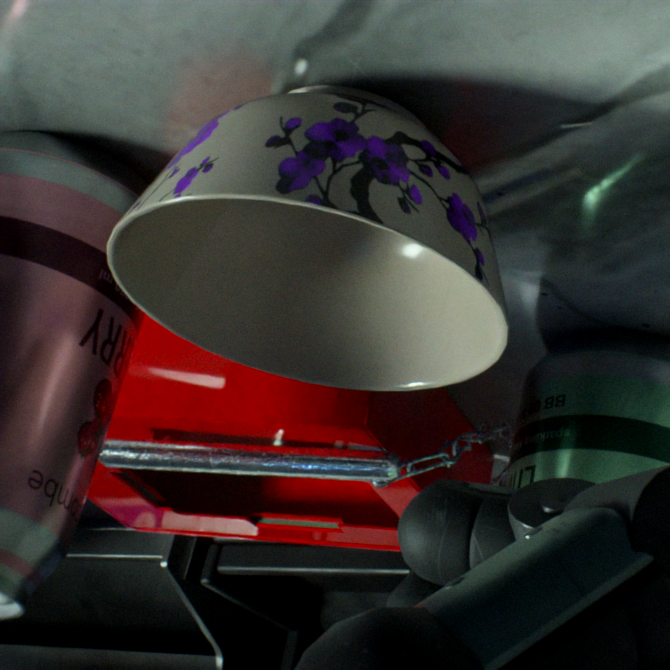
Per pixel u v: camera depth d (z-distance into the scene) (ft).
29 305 1.193
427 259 1.246
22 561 1.147
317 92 1.152
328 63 1.127
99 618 2.670
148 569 2.495
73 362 1.203
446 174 1.081
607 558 0.457
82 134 1.291
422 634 0.426
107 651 2.466
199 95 1.200
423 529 0.627
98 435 1.233
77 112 1.259
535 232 1.297
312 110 1.068
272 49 1.124
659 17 1.006
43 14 1.139
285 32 1.101
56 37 1.163
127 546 2.306
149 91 1.209
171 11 1.104
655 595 0.456
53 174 1.252
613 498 0.485
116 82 1.206
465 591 0.446
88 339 1.220
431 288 1.238
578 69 1.075
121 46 1.158
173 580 2.262
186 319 1.224
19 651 2.564
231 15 1.095
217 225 1.232
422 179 1.053
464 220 1.066
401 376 1.241
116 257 1.122
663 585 0.459
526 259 1.344
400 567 2.014
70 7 1.124
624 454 1.339
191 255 1.217
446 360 1.213
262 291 1.262
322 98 1.089
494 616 0.435
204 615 2.311
